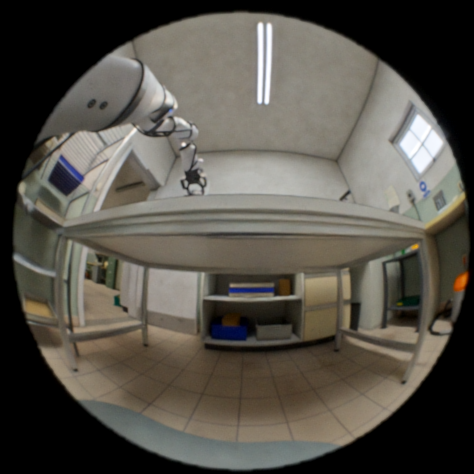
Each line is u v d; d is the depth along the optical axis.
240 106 1.509
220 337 1.020
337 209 0.244
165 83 0.909
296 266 0.917
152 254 0.657
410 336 0.313
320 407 0.224
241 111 1.598
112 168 0.983
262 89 1.171
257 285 1.218
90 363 0.221
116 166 1.019
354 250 0.520
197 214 0.258
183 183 0.649
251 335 1.159
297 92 1.150
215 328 1.048
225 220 0.259
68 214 0.528
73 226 0.278
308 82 0.927
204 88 1.156
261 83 1.073
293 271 0.960
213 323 1.120
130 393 0.215
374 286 1.009
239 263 0.796
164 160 2.047
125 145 1.066
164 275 1.549
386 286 0.875
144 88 0.056
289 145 2.193
